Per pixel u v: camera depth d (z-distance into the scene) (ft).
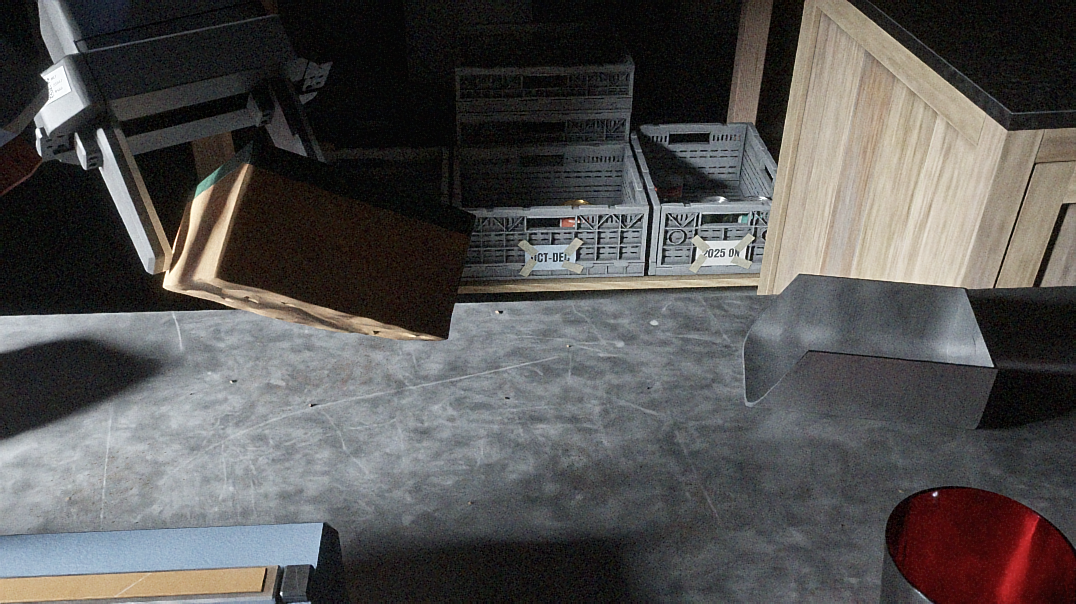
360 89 10.897
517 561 1.676
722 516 1.766
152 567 1.370
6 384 2.051
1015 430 1.963
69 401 2.009
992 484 1.838
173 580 1.323
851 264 4.798
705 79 11.236
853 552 1.699
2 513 1.755
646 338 2.206
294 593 1.312
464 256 1.088
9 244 8.115
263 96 1.414
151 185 8.990
